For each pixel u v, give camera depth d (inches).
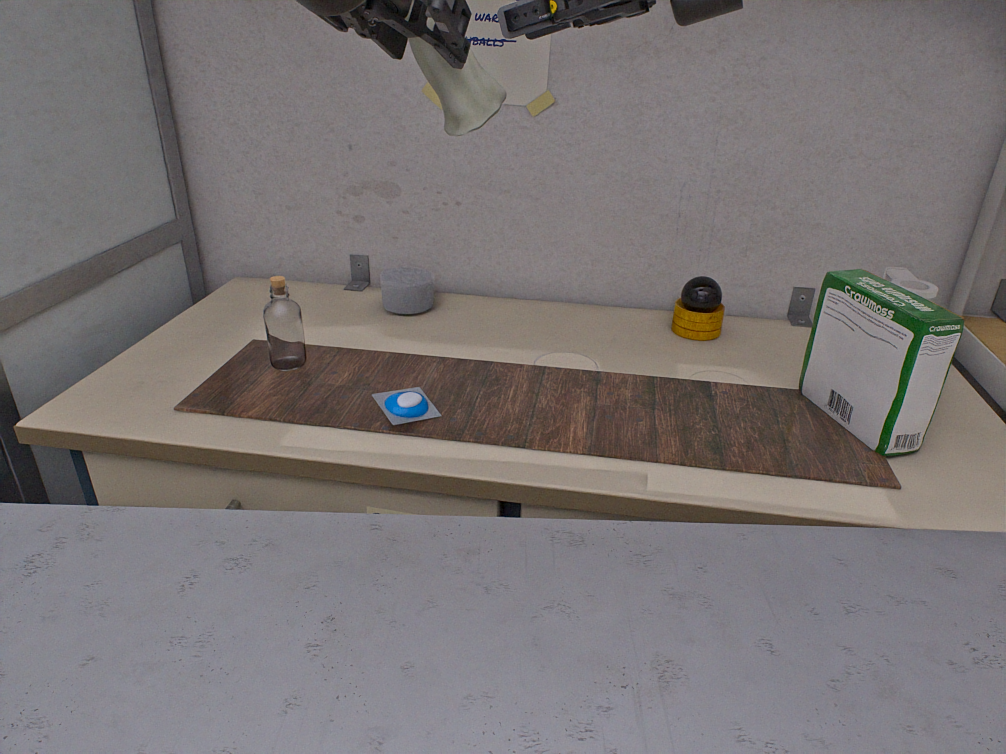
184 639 16.65
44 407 27.77
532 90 34.56
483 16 33.42
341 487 26.04
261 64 36.21
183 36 36.22
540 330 35.32
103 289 33.99
